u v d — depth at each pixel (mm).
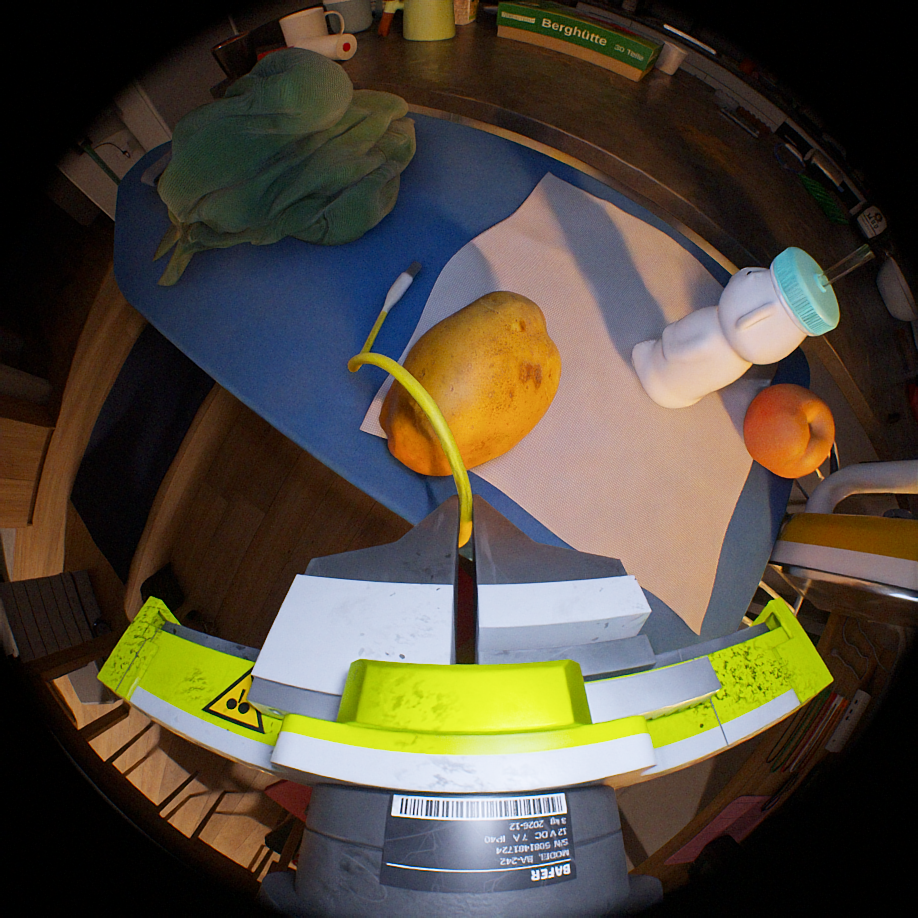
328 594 65
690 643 200
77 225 1263
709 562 208
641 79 281
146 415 1076
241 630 997
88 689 679
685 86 297
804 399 155
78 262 1199
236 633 994
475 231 235
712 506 213
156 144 737
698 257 243
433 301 225
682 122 262
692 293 236
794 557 190
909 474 103
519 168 248
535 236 234
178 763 853
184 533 1032
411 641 56
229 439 1082
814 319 78
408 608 63
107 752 774
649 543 209
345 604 63
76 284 1172
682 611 201
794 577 184
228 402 1099
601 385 221
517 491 210
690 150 249
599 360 224
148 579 898
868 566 111
